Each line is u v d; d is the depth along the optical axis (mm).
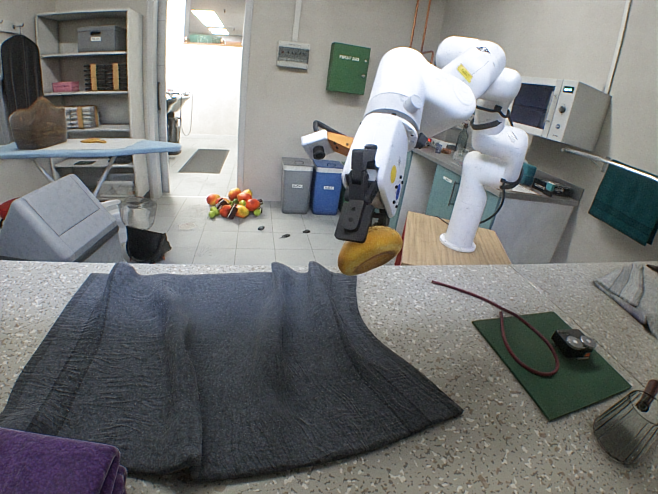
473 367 414
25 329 349
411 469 279
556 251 1740
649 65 1091
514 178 827
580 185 1566
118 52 2172
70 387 291
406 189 2493
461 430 323
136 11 2293
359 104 3135
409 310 520
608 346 472
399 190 391
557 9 1559
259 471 257
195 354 370
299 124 3120
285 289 511
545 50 1710
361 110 3169
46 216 909
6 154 1212
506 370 412
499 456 293
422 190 2525
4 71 1599
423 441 309
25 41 1738
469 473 276
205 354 375
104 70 2235
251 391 332
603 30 1294
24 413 232
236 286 510
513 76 615
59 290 432
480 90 512
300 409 327
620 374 409
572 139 1396
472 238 984
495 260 959
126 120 2713
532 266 731
